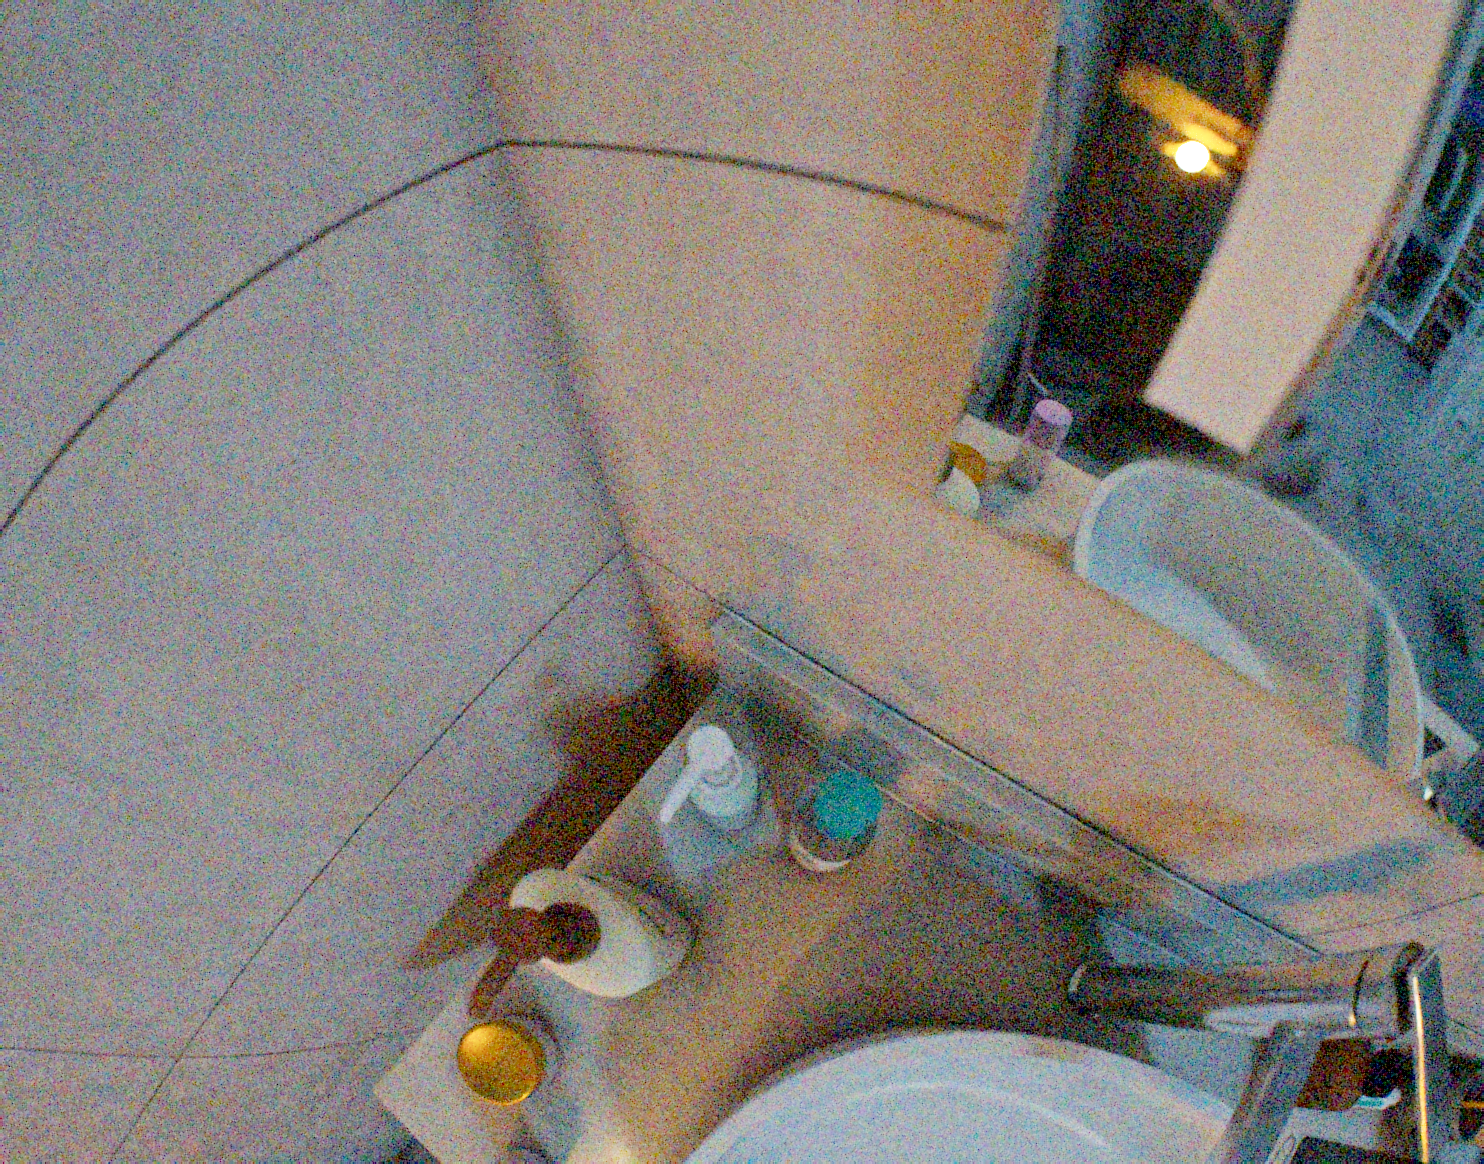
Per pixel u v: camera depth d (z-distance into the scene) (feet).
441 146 0.562
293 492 0.643
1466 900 0.345
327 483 0.686
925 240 0.443
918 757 1.119
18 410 0.253
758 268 0.579
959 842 1.301
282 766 0.792
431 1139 0.839
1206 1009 0.603
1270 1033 0.435
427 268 0.655
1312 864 0.609
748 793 1.129
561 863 2.134
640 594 1.639
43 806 0.354
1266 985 0.503
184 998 0.632
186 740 0.598
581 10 0.415
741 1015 1.087
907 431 0.625
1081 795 0.944
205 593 0.571
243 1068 0.820
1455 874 0.359
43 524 0.324
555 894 0.823
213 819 0.675
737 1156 0.808
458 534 0.958
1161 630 0.572
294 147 0.410
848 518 0.811
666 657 2.015
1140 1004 0.786
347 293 0.577
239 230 0.413
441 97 0.516
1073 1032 0.990
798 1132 0.865
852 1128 0.870
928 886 1.244
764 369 0.694
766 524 0.962
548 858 1.996
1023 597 0.693
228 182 0.368
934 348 0.523
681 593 1.461
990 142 0.344
